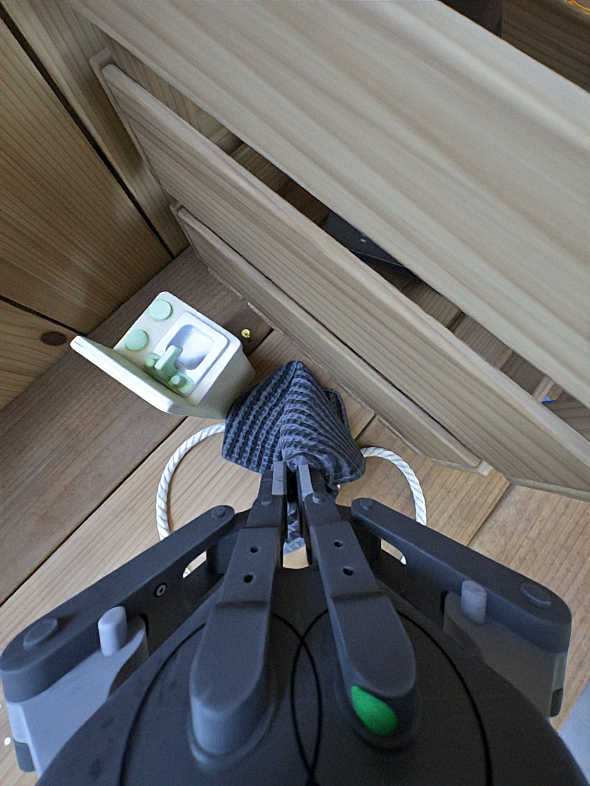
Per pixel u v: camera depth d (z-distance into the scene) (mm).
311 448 144
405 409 196
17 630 238
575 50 292
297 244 127
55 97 163
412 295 295
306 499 100
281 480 118
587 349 68
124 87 132
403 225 79
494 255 67
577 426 113
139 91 131
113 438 271
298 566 252
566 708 234
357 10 50
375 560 91
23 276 214
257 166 258
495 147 51
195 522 88
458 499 265
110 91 144
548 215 53
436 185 64
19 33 141
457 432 162
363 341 157
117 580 65
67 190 197
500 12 278
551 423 103
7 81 145
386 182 72
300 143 82
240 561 64
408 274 266
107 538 254
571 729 763
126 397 280
